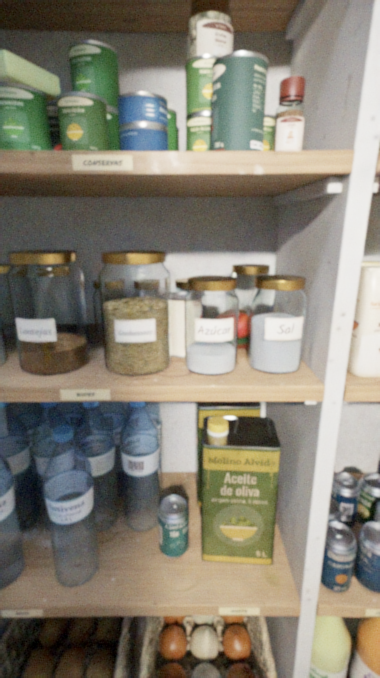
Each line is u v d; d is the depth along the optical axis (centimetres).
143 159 45.8
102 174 46.6
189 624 103.4
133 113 47.3
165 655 93.0
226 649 94.1
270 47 75.2
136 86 77.1
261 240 86.4
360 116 44.9
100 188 63.8
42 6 65.5
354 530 84.6
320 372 57.3
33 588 71.5
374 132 45.3
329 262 53.7
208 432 72.8
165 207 84.1
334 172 46.3
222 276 60.0
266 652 84.1
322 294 56.4
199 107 55.1
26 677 88.3
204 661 92.9
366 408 99.6
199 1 59.8
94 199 83.6
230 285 55.5
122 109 48.0
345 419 100.6
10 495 68.7
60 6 65.4
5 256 87.4
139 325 55.6
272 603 68.5
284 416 78.9
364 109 44.6
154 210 84.3
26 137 48.3
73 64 54.2
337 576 68.4
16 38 74.8
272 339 57.2
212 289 54.7
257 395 55.5
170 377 58.2
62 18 69.0
